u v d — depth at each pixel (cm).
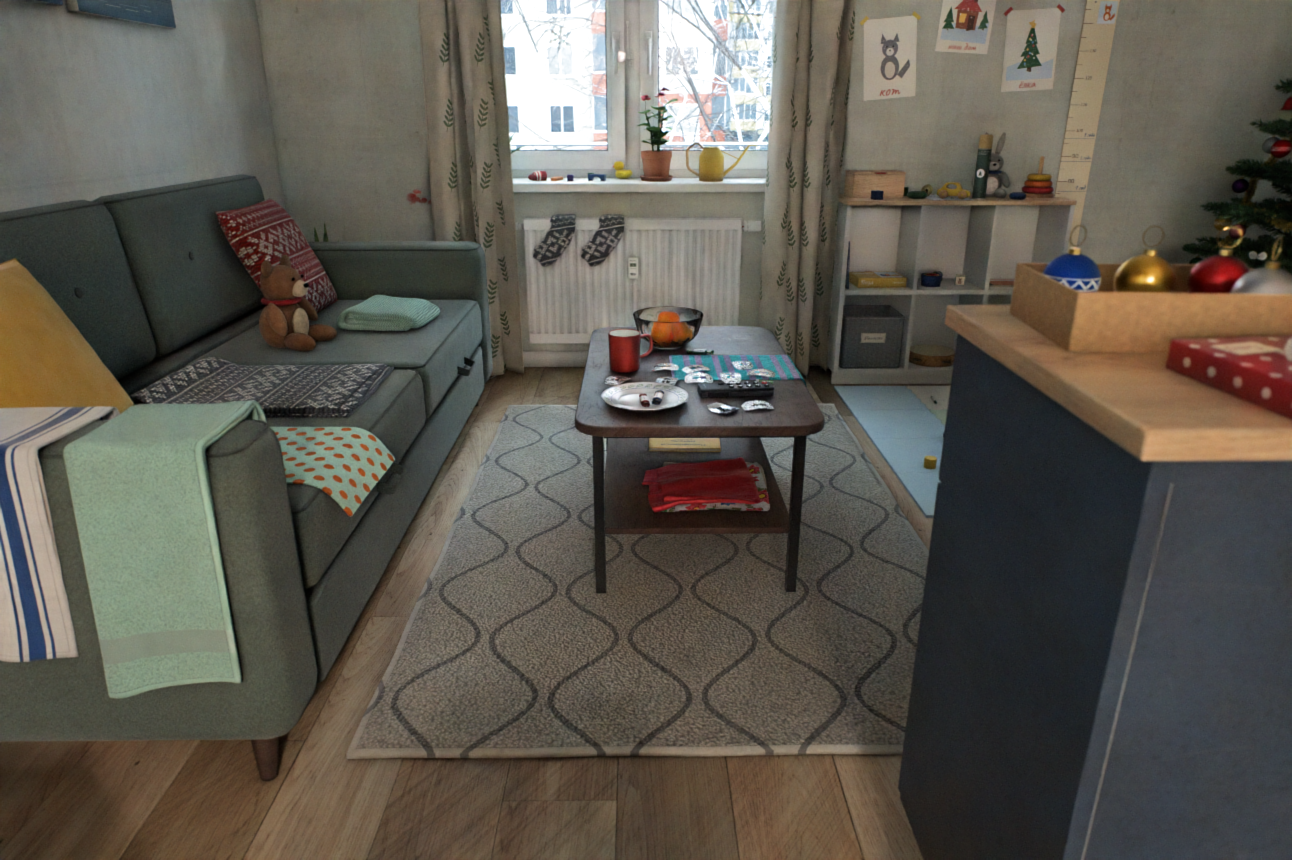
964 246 362.3
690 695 165.9
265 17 331.6
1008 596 90.7
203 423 126.1
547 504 246.8
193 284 237.6
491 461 275.8
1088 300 83.0
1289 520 67.4
